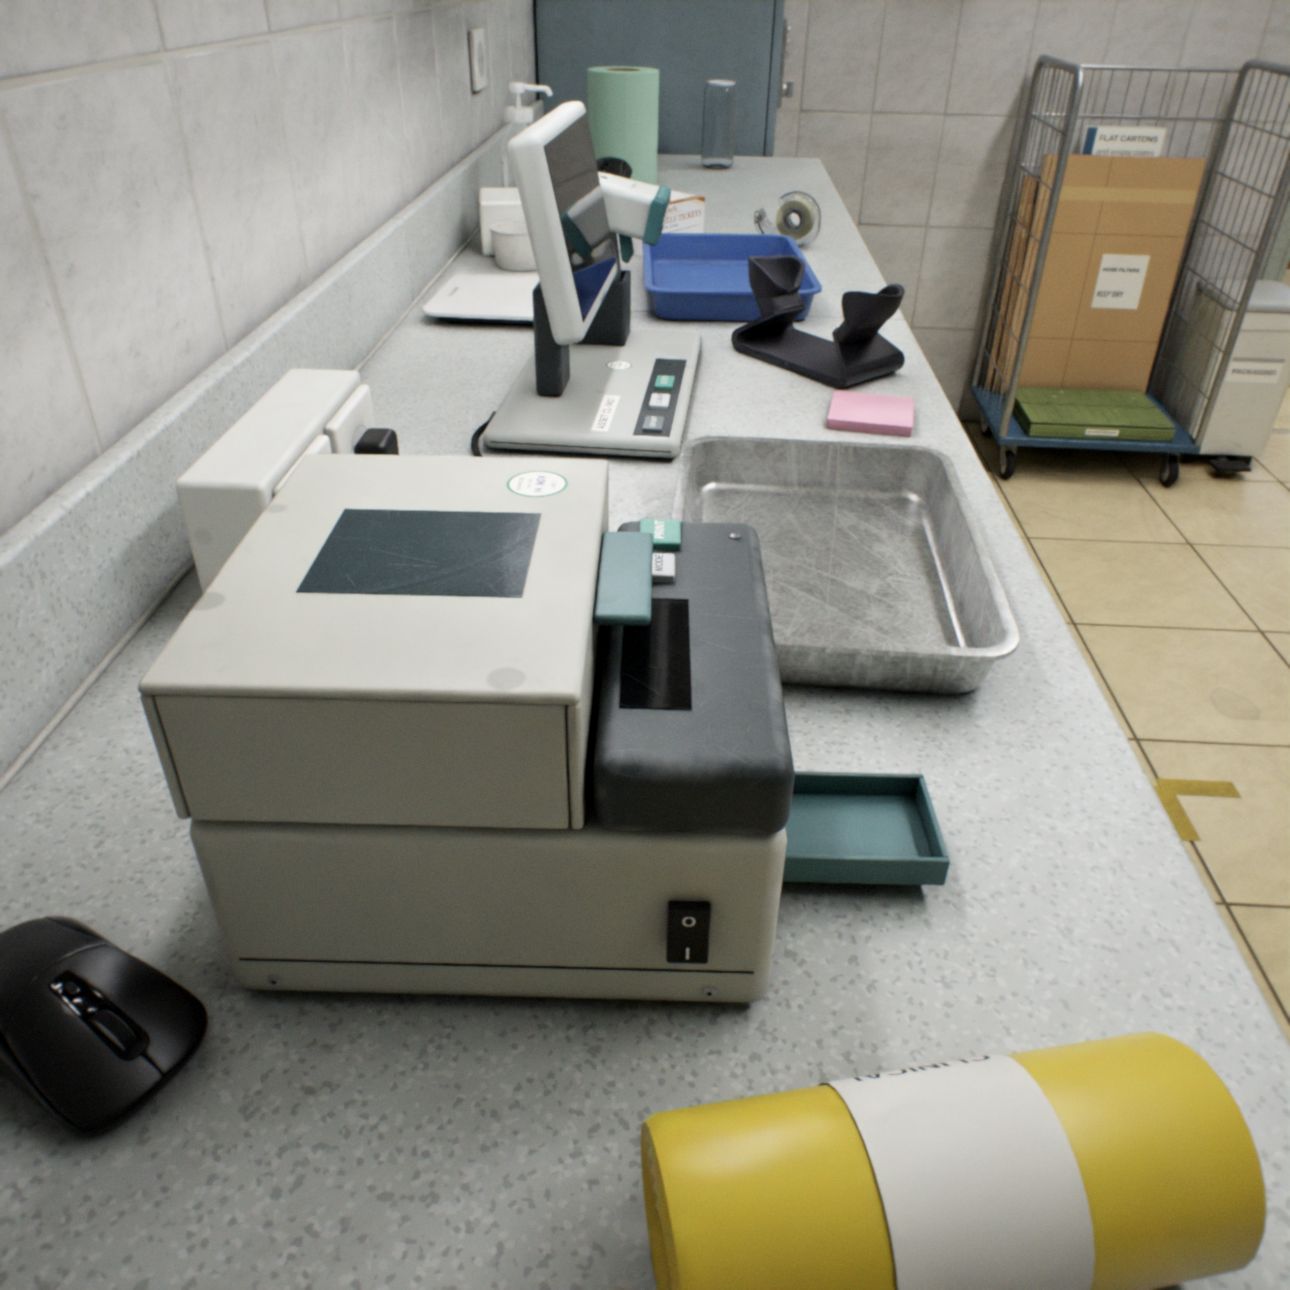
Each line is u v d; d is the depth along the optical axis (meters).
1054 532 2.745
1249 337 2.874
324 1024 0.418
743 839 0.372
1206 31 2.769
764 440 0.828
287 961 0.410
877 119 2.928
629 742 0.363
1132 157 2.875
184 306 0.753
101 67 0.640
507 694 0.336
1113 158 2.880
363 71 1.122
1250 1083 0.402
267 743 0.349
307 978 0.416
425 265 1.320
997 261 3.072
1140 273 3.020
